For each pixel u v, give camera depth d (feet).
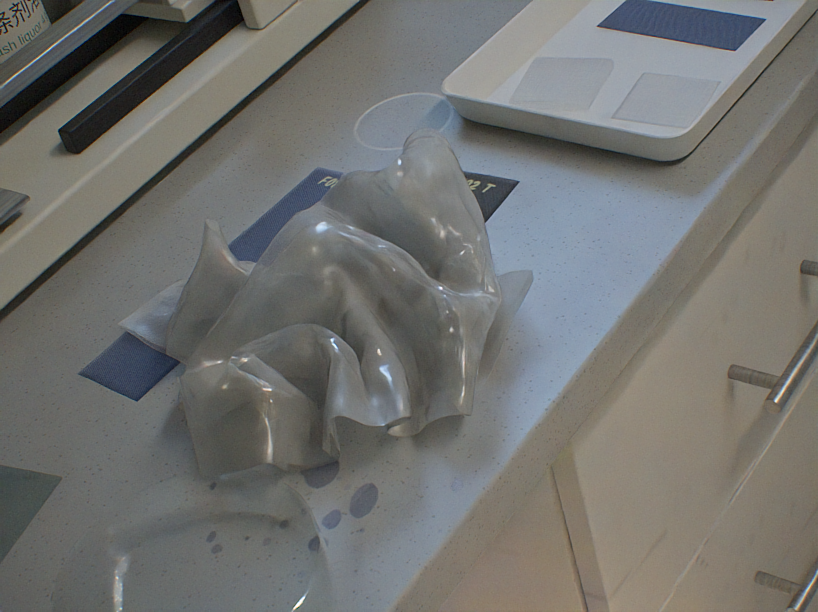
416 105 3.012
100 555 2.220
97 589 2.166
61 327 2.709
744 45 2.878
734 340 3.001
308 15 3.216
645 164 2.661
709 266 2.823
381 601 2.019
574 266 2.484
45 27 3.423
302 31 3.212
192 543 2.194
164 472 2.332
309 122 3.063
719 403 3.011
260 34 3.115
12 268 2.721
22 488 2.384
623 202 2.589
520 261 2.530
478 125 2.896
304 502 2.205
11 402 2.570
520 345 2.362
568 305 2.409
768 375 2.961
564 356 2.316
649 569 2.919
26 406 2.550
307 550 2.127
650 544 2.895
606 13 3.104
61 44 2.932
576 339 2.340
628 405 2.676
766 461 3.305
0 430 2.516
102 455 2.400
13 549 2.276
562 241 2.544
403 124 2.967
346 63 3.222
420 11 3.328
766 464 3.310
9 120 3.056
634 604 2.901
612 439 2.655
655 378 2.741
